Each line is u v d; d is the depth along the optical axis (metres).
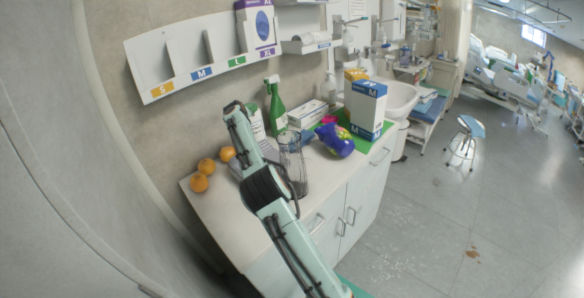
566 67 2.467
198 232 0.891
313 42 0.813
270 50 0.713
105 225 0.198
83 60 0.337
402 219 1.434
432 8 1.756
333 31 1.007
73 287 0.126
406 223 1.400
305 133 0.882
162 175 0.673
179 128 0.664
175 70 0.509
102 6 0.306
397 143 1.808
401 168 1.879
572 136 1.779
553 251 0.698
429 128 1.794
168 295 0.269
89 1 0.263
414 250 1.215
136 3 0.384
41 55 0.104
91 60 0.358
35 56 0.088
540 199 1.167
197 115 0.697
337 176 0.682
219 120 0.773
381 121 0.788
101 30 0.343
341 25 1.031
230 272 1.187
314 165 0.737
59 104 0.165
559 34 1.930
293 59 0.913
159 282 0.258
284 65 0.891
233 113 0.426
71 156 0.174
